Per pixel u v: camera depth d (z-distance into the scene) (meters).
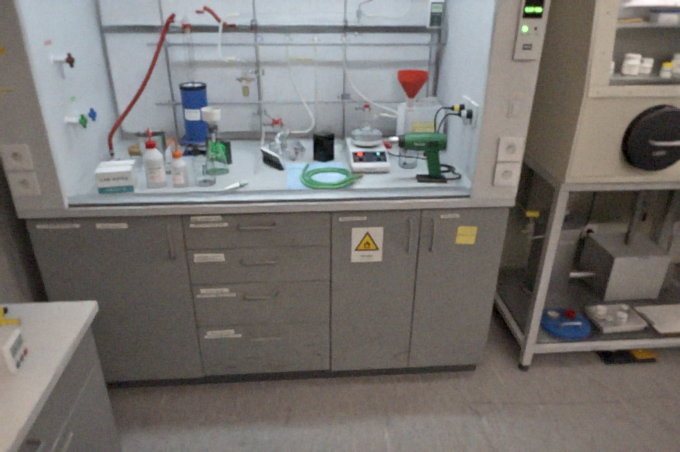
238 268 1.998
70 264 1.933
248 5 2.279
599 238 2.780
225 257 1.972
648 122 1.841
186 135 2.330
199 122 2.288
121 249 1.922
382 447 2.028
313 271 2.031
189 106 2.251
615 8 1.754
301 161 2.284
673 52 2.536
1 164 1.886
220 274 2.004
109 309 2.034
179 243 1.930
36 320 1.263
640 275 2.652
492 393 2.295
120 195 1.855
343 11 2.321
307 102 2.434
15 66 1.584
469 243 2.030
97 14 2.282
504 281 2.878
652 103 1.865
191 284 2.034
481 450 2.019
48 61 1.817
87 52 2.161
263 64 2.395
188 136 2.321
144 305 2.039
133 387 2.305
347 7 2.315
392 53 2.419
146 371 2.186
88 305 1.322
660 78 2.418
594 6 1.749
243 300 2.066
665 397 2.282
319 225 1.943
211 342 2.145
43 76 1.778
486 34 1.865
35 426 1.077
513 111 1.768
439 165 2.046
